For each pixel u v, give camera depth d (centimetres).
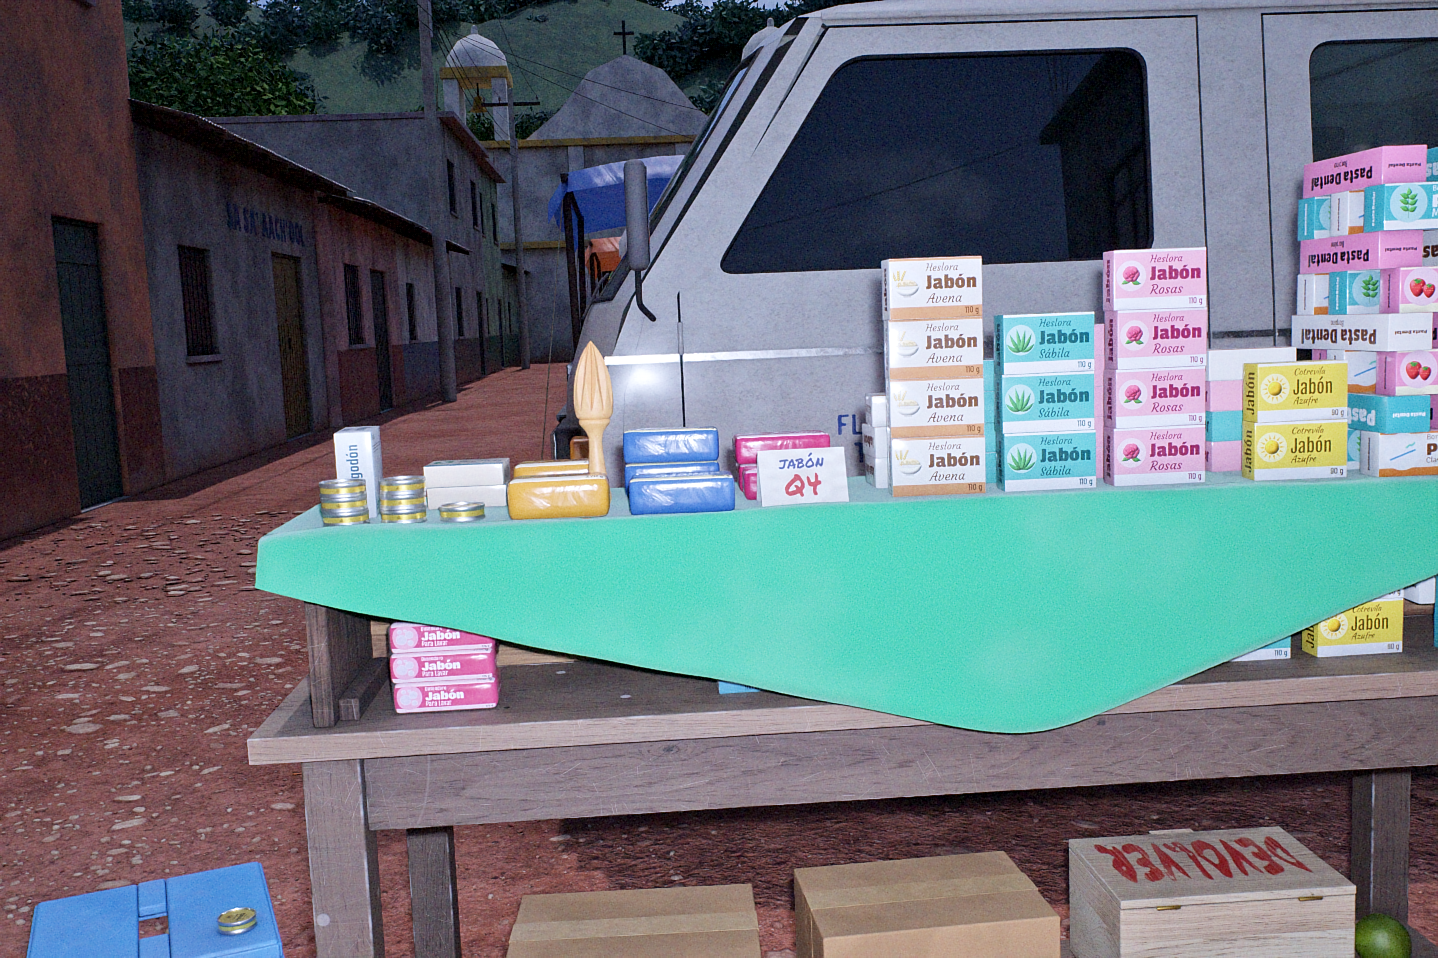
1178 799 306.9
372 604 120.2
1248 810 298.9
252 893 165.9
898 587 123.7
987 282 297.4
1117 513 125.6
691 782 133.8
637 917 166.0
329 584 120.2
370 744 126.2
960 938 154.0
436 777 132.0
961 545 124.2
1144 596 125.2
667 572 122.6
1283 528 126.1
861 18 294.5
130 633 527.8
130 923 158.9
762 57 301.1
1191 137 300.1
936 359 130.5
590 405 130.5
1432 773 317.7
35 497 842.0
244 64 3643.9
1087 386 131.7
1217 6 298.9
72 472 898.8
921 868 170.0
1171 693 130.9
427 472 136.3
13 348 822.7
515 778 132.5
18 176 840.8
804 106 294.7
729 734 128.4
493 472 136.5
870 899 161.5
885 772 135.1
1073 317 131.0
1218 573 125.5
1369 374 137.7
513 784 132.6
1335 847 277.7
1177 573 125.2
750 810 310.4
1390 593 138.7
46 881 286.2
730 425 295.6
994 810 304.7
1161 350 132.0
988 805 307.9
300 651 484.0
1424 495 127.3
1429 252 133.7
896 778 135.2
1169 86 299.8
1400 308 130.2
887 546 123.8
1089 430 132.3
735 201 293.8
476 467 136.4
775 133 294.3
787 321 294.7
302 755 125.9
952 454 131.5
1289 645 138.6
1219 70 300.5
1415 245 130.3
